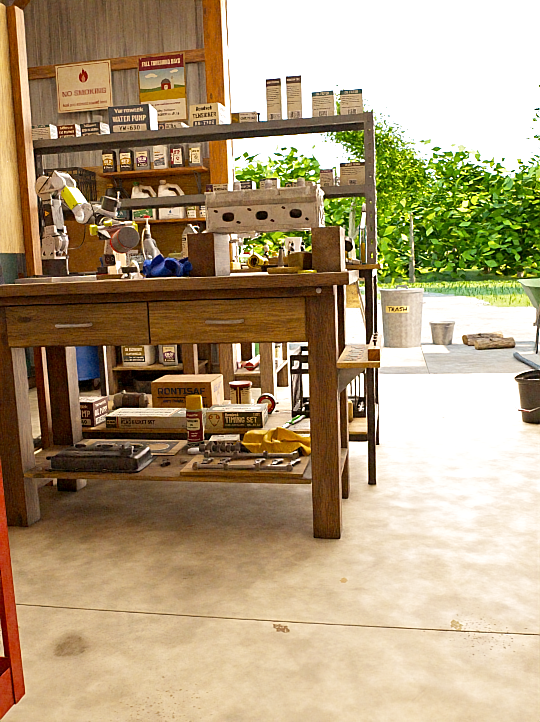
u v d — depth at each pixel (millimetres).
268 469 2234
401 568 1949
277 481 2187
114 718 1329
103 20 5128
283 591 1838
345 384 2145
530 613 1666
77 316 2209
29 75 5257
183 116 5079
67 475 2321
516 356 5898
